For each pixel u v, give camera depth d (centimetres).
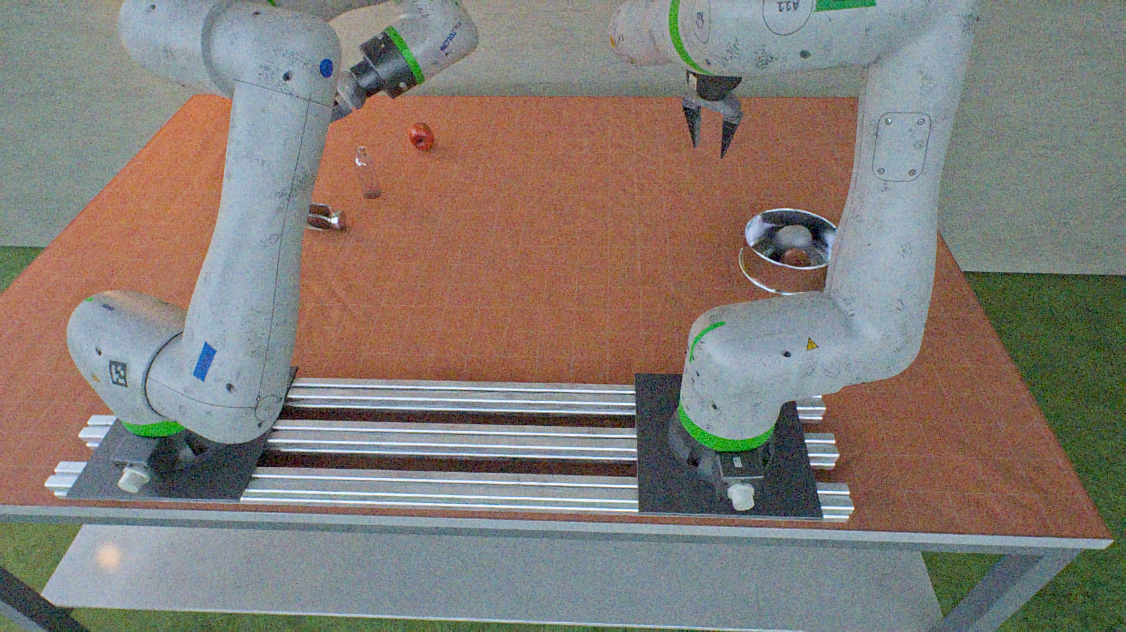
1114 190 219.0
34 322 127.0
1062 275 244.1
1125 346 219.0
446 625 159.5
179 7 75.1
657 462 97.1
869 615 136.1
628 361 117.3
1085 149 209.5
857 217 79.2
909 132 71.8
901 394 111.0
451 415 109.6
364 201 153.6
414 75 113.7
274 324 79.3
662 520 95.6
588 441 100.6
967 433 105.3
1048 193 221.2
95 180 241.7
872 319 81.8
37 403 113.0
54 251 142.4
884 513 95.8
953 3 65.4
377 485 95.9
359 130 177.0
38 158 236.6
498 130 175.7
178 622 161.3
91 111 222.0
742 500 87.0
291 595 141.1
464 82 206.6
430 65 113.9
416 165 164.2
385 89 115.3
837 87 200.4
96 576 144.9
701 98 123.2
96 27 201.8
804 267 123.3
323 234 145.0
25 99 220.5
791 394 83.4
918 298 80.4
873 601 138.1
